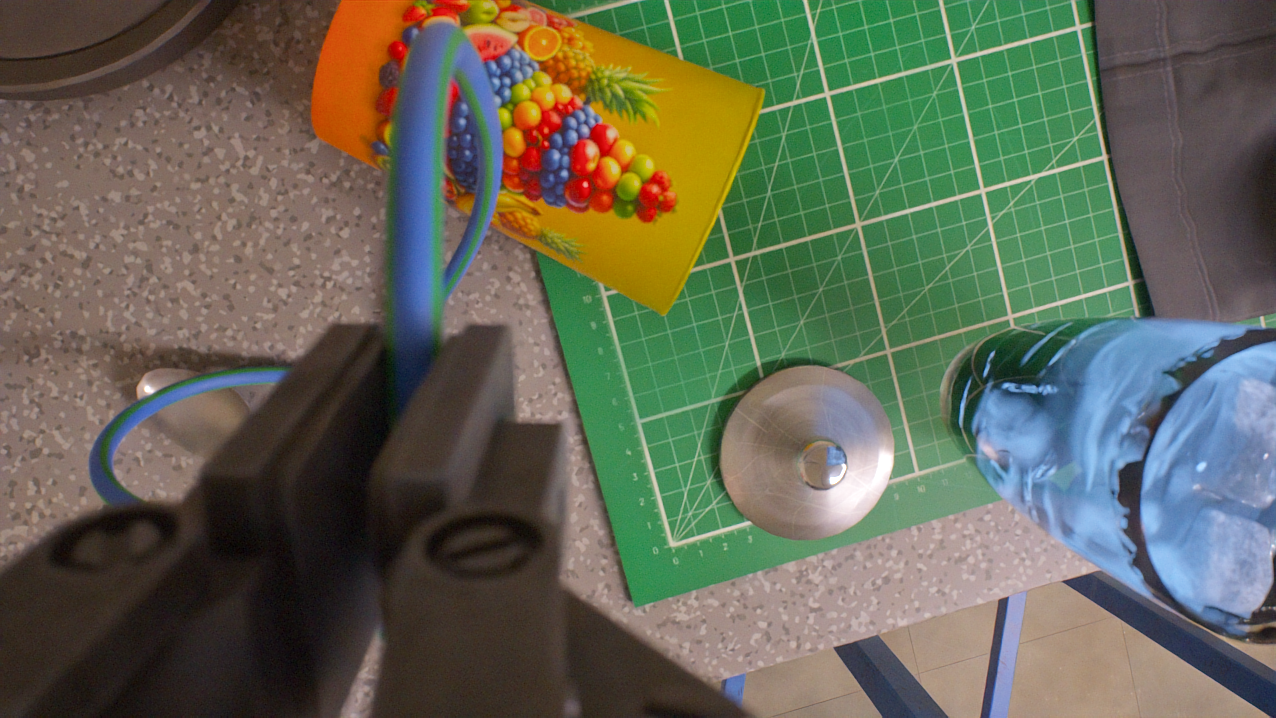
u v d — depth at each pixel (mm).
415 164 114
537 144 289
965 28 369
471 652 64
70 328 355
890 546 391
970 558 395
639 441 374
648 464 375
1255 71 362
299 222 358
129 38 330
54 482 360
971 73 371
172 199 353
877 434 374
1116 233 383
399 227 112
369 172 359
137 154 351
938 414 383
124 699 74
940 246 377
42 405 356
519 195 298
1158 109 371
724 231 369
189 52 349
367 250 361
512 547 78
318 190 358
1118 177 378
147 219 353
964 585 396
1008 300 381
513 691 61
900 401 382
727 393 375
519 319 369
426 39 131
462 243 321
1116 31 371
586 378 370
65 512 361
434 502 82
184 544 76
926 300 378
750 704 1356
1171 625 868
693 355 372
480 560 75
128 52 326
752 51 363
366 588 106
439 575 72
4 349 353
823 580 390
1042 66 373
